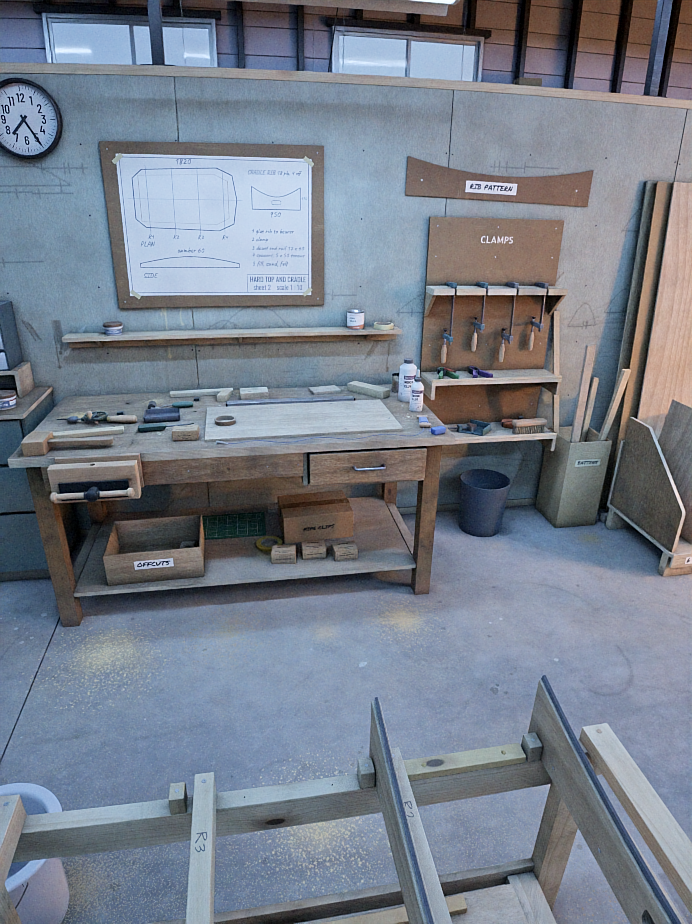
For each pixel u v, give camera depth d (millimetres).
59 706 2038
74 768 1808
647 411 3201
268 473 2268
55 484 2019
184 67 2340
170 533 2720
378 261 2796
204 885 935
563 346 3144
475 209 2775
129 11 4559
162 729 1961
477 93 2571
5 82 2221
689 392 3209
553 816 1272
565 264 2962
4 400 2405
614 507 3215
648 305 3023
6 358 2508
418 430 2402
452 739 1944
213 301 2723
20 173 2387
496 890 1328
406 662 2282
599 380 3267
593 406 3328
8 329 2521
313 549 2635
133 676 2184
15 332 2599
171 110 2395
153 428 2337
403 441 2315
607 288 3054
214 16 4676
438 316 2935
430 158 2649
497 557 2989
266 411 2560
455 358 3042
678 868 986
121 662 2251
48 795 1398
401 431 2388
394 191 2680
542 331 3066
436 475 2449
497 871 1360
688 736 1952
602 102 2674
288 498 2903
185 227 2573
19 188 2408
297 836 1625
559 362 3179
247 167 2520
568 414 3320
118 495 2022
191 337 2676
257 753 1882
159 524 2690
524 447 3356
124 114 2370
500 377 2921
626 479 3106
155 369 2815
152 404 2567
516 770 1241
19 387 2558
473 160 2684
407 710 2059
